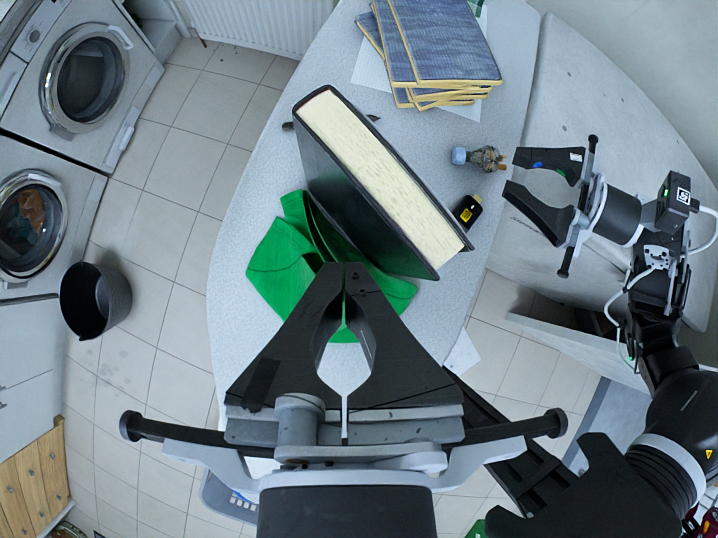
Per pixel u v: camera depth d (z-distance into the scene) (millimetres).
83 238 1087
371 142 188
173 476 1215
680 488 109
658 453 145
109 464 1165
